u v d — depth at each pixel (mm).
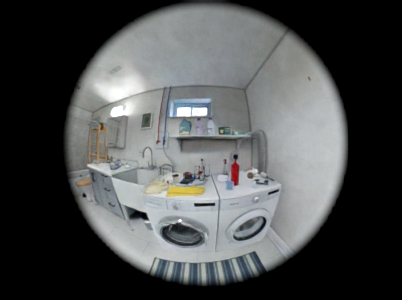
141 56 500
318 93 197
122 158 1093
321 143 240
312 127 308
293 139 499
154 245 413
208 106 1363
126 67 550
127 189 514
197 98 1219
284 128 596
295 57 239
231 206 466
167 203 448
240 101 1252
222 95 1243
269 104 762
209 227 450
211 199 466
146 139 1141
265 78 715
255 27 236
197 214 456
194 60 733
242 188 562
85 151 896
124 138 1103
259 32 273
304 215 235
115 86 765
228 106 1234
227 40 452
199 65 818
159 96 1194
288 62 333
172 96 1204
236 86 1215
